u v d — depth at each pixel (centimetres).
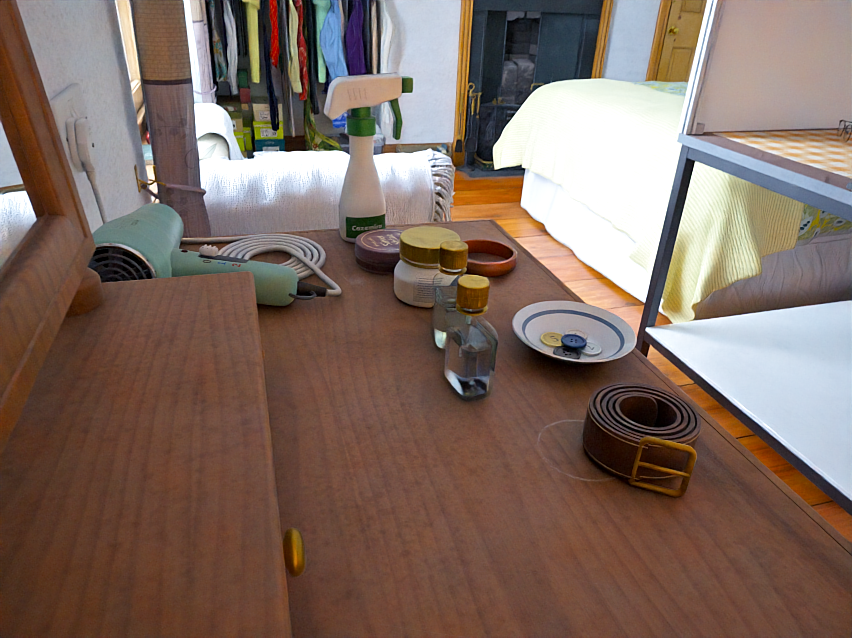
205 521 24.1
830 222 231.9
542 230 339.2
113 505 24.6
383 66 389.2
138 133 126.7
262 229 154.9
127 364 33.4
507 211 365.5
